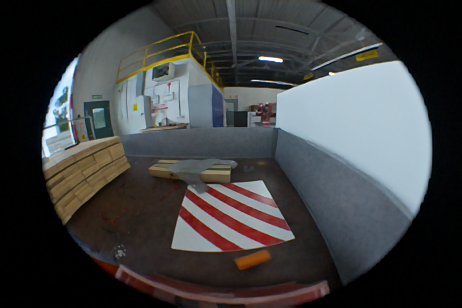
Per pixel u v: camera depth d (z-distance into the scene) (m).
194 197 0.486
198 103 1.982
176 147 0.956
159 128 1.709
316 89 0.443
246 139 0.923
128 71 1.791
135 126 1.924
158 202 0.417
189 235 0.273
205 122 2.151
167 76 1.485
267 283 0.089
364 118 0.210
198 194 0.510
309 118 0.576
